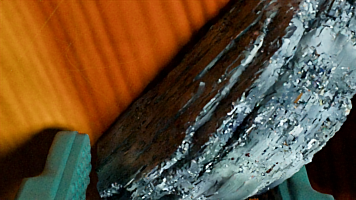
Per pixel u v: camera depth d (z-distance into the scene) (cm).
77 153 14.0
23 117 16.1
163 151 12.7
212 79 12.0
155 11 13.1
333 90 11.3
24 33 13.6
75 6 12.9
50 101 15.5
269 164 11.7
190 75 12.9
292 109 11.0
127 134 14.9
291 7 10.6
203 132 11.9
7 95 15.3
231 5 13.0
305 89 10.8
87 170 15.2
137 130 14.5
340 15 10.5
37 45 13.9
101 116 16.1
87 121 16.3
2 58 14.2
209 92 11.9
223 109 11.5
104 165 15.6
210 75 12.1
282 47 10.5
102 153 16.2
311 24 10.6
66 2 12.8
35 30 13.5
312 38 10.4
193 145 12.0
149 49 14.0
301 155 11.6
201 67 12.5
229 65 11.5
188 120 12.2
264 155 11.5
